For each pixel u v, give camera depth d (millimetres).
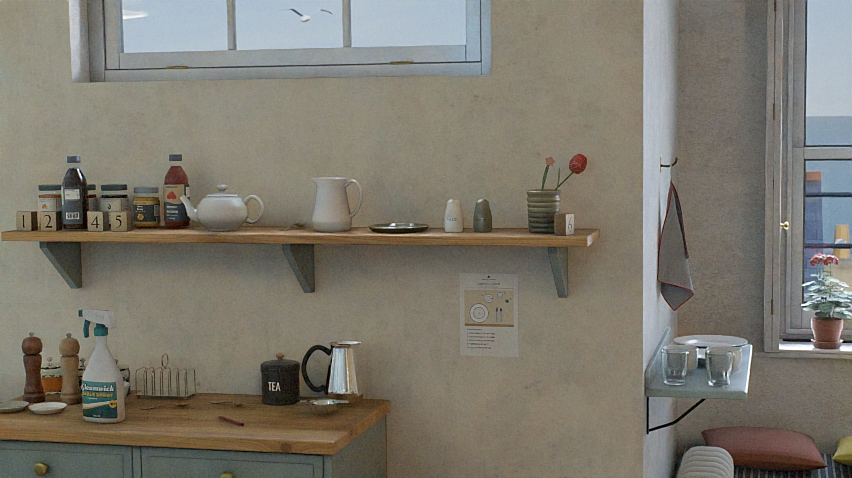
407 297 3598
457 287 3564
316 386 3679
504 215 3518
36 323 3855
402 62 3645
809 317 4760
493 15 3478
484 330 3555
